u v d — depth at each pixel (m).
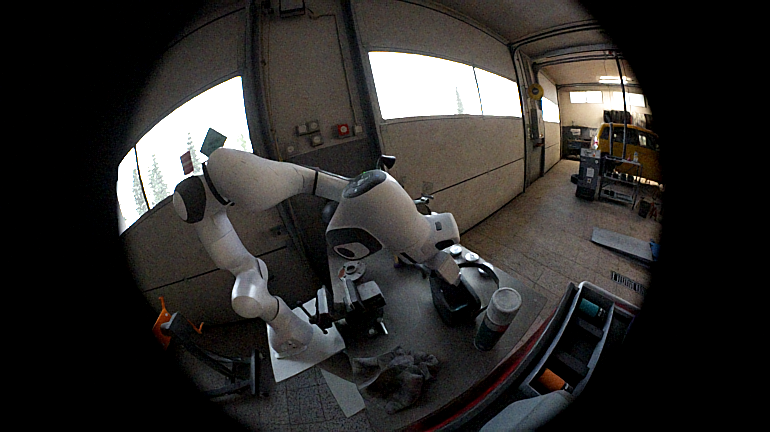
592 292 0.161
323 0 0.738
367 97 1.182
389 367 0.270
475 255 0.634
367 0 0.849
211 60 0.494
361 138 1.306
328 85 1.070
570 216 1.633
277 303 0.391
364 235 0.233
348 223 0.237
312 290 1.370
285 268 1.211
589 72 1.661
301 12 0.719
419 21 1.114
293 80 0.939
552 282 0.964
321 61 0.979
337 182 0.334
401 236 0.237
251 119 0.844
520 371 0.133
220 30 0.406
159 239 0.514
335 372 0.523
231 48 0.550
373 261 0.787
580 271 0.864
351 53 1.049
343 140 1.249
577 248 1.112
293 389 0.550
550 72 2.719
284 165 0.277
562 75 2.627
